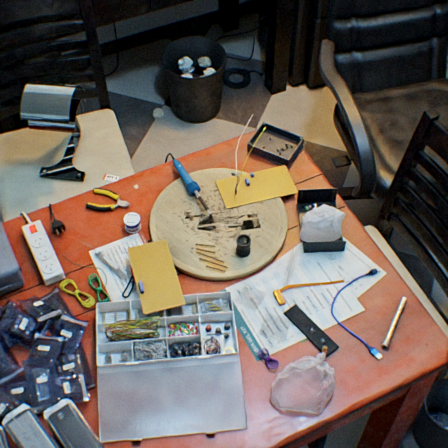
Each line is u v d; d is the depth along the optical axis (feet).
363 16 8.038
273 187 6.476
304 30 10.057
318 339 5.622
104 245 6.192
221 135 10.312
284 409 5.306
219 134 10.324
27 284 5.961
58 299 5.874
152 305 5.666
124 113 10.588
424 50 8.425
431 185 6.581
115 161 7.961
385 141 7.990
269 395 5.372
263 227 6.220
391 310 5.801
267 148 6.824
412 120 8.183
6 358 5.442
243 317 5.767
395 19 8.123
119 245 6.191
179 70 10.484
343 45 8.182
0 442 4.782
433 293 8.731
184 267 5.978
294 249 6.114
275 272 6.017
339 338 5.653
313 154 10.089
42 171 7.819
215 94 10.112
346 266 6.054
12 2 7.323
